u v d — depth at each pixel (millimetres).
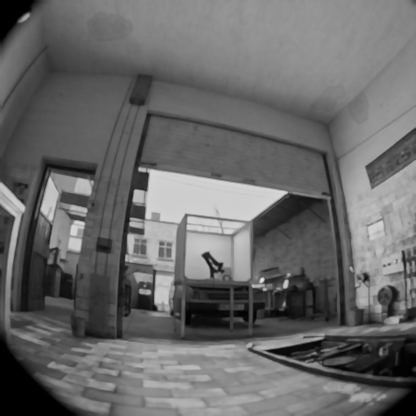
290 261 7058
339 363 1332
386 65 3085
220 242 4406
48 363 825
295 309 6266
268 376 1261
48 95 2926
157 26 2760
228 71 3612
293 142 4207
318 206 6243
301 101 4169
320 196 4017
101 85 3338
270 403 815
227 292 4415
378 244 3080
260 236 9264
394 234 2822
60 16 2178
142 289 7917
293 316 6225
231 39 3044
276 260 7850
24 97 2537
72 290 5975
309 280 5680
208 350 2147
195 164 3467
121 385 895
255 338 2918
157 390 934
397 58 2817
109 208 2664
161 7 2475
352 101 3988
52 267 5216
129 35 2831
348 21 2518
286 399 843
